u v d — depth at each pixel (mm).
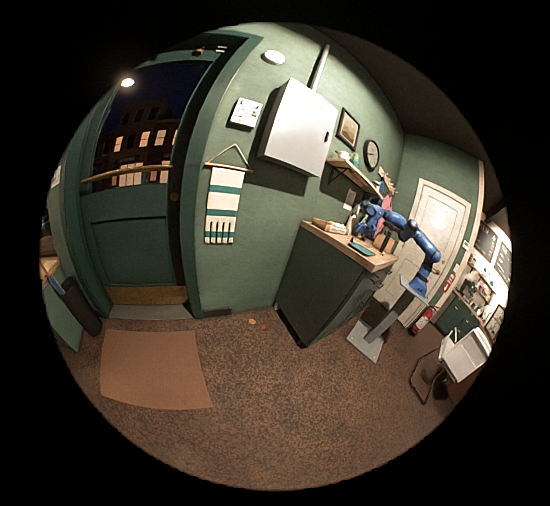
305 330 868
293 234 933
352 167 622
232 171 536
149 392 248
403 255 1393
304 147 516
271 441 230
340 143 672
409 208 1228
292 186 730
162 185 503
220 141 432
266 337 961
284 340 969
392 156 985
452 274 658
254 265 919
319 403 499
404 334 1102
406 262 1356
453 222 612
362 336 1081
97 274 392
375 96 401
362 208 860
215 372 597
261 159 568
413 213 1176
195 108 328
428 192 887
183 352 625
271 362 773
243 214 695
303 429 317
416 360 673
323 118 439
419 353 753
